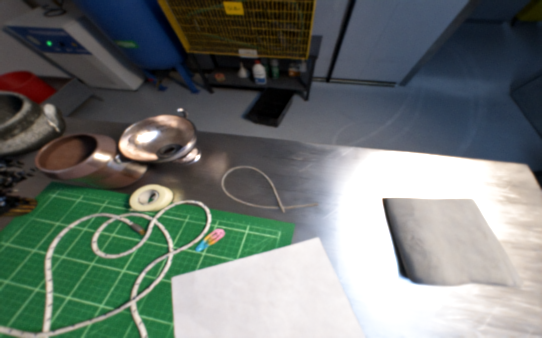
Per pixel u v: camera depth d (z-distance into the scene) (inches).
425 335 7.91
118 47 45.05
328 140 50.96
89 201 11.39
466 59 70.35
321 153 13.06
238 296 8.67
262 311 8.36
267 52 44.09
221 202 11.28
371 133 51.96
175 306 8.52
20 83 50.18
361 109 57.16
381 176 11.99
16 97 10.99
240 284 8.92
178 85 65.57
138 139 11.32
